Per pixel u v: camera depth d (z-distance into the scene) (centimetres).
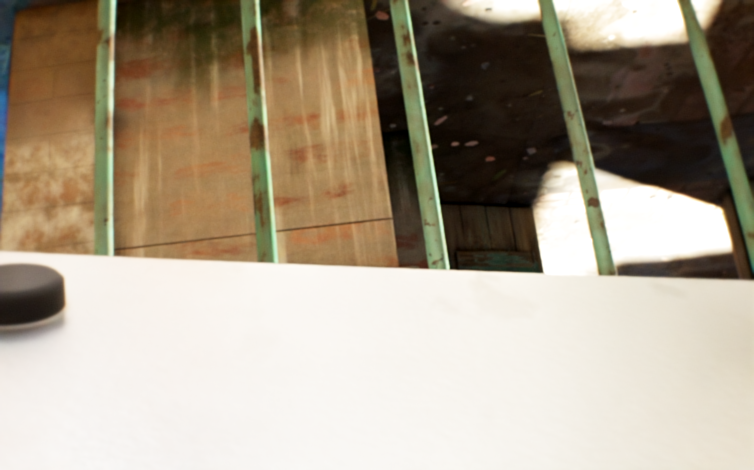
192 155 189.9
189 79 196.6
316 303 5.2
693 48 59.3
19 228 180.7
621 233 404.4
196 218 184.8
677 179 349.6
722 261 469.7
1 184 281.9
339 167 188.9
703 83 58.4
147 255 181.9
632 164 330.2
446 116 278.7
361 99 194.7
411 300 5.3
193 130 192.1
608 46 249.5
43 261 5.6
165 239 183.2
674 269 471.5
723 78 274.5
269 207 54.8
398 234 271.3
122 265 5.6
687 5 60.2
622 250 428.4
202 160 189.5
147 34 201.0
